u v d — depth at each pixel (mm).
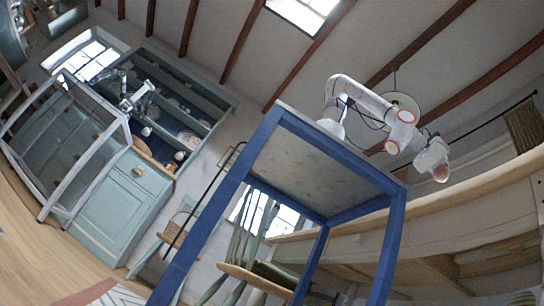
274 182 779
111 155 1526
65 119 1425
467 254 558
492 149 1381
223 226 2148
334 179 621
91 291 632
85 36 2320
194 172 2245
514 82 1144
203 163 2325
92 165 1426
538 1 488
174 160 2190
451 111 1778
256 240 856
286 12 1938
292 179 715
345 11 1539
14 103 1492
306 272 701
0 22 899
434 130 2041
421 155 861
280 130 564
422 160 858
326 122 745
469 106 1620
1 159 886
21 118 1512
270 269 848
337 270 1308
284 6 1987
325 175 625
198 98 2406
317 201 755
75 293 509
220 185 373
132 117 2158
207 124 2505
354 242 707
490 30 1023
